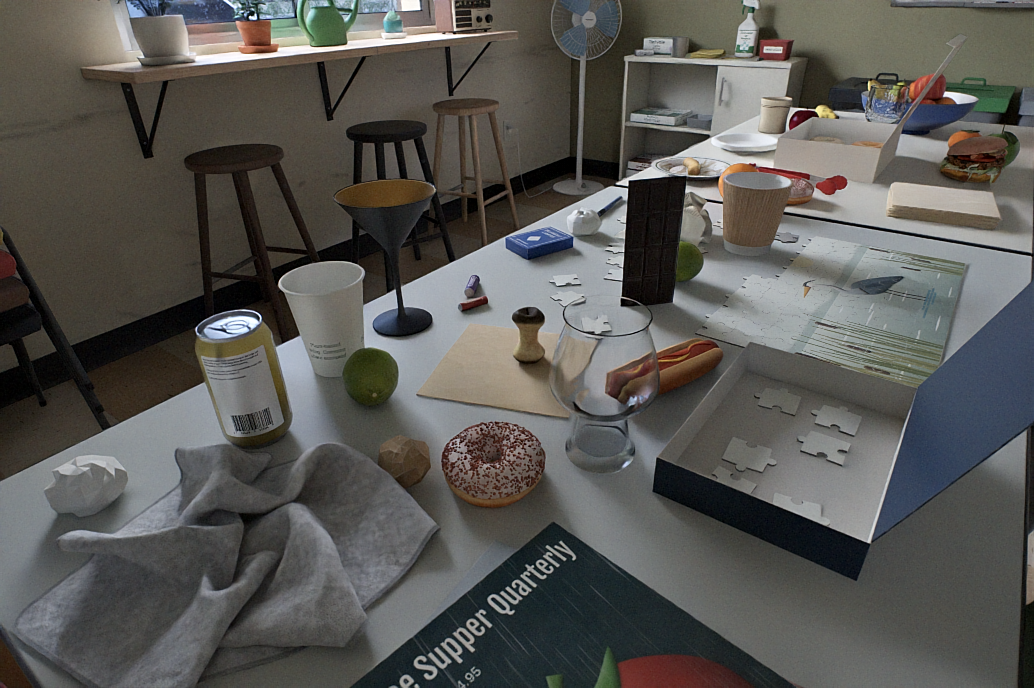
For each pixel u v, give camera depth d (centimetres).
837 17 300.9
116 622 41.8
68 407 194.3
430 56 299.3
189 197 225.3
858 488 51.4
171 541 43.6
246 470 52.4
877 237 102.3
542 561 44.8
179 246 227.4
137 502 52.2
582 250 100.2
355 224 262.6
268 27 213.2
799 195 116.7
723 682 36.6
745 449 55.8
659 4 348.2
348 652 39.8
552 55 377.6
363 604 42.7
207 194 230.4
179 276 230.6
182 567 43.6
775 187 96.8
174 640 38.9
